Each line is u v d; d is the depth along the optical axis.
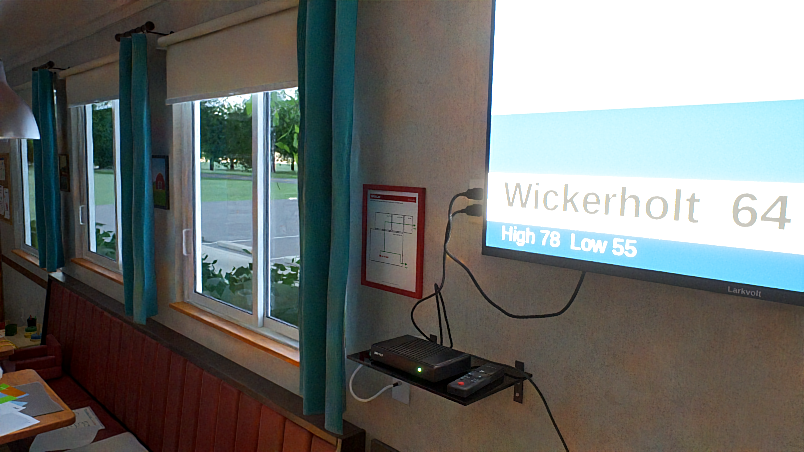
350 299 1.840
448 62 1.498
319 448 1.845
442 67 1.513
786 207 0.914
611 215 1.120
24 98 4.644
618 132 1.101
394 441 1.729
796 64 0.894
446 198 1.528
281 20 1.998
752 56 0.936
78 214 3.923
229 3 2.278
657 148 1.051
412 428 1.670
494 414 1.455
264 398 2.052
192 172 2.722
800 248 0.904
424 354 1.330
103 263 3.691
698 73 0.995
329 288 1.637
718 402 1.078
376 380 1.772
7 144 5.253
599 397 1.249
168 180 2.773
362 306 1.800
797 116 0.897
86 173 3.861
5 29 3.777
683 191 1.023
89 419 3.029
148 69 2.881
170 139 2.742
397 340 1.430
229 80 2.275
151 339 2.824
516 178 1.271
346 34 1.570
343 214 1.600
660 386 1.154
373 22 1.692
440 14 1.508
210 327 2.553
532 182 1.243
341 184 1.598
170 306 2.765
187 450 2.481
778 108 0.914
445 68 1.506
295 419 1.916
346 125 1.582
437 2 1.513
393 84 1.647
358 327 1.820
